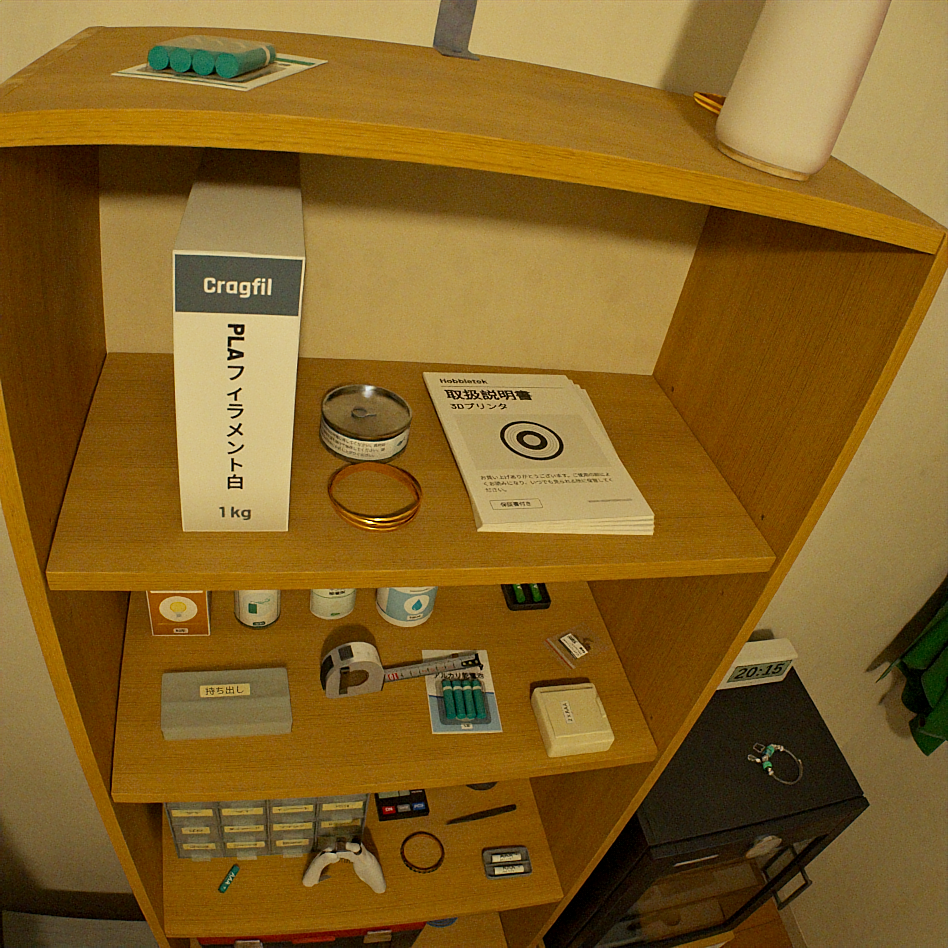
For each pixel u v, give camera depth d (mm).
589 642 925
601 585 970
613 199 710
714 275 733
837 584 1232
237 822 941
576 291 766
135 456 579
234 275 422
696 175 399
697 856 929
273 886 977
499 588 968
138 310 670
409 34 583
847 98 410
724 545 636
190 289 420
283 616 864
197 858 982
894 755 1533
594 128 431
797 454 616
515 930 1244
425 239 695
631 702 863
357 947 1184
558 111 452
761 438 663
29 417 437
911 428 1030
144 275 651
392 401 660
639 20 612
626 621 903
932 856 1376
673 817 946
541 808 1147
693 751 1036
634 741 821
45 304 460
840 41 384
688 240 756
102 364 669
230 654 807
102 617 676
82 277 563
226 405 473
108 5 504
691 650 765
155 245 637
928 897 1360
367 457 622
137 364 677
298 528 555
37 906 1415
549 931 1205
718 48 640
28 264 413
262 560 523
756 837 942
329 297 710
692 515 660
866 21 377
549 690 828
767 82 411
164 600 773
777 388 642
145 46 444
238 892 957
